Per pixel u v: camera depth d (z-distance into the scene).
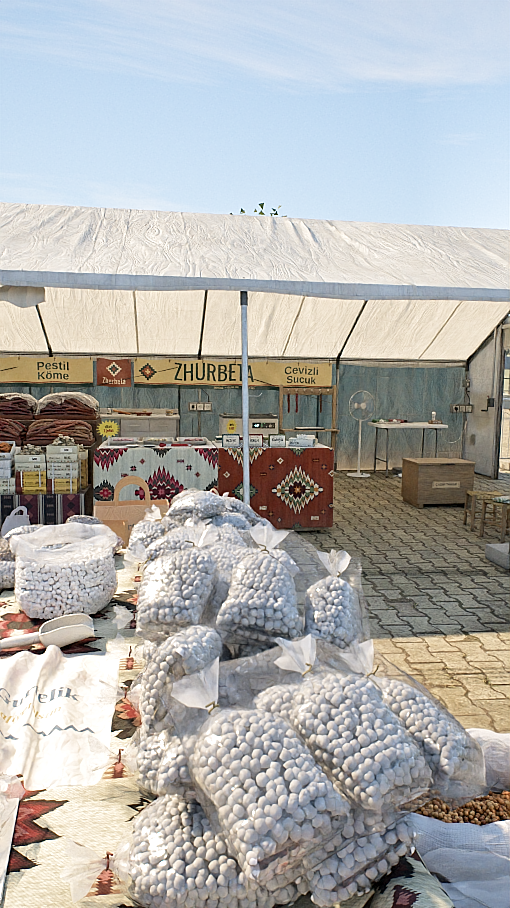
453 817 1.109
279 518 5.241
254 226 5.936
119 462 5.012
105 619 1.408
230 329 8.130
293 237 5.743
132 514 2.259
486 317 8.287
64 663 1.182
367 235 5.927
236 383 8.771
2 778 0.838
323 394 8.704
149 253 4.622
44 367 8.341
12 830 0.739
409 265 4.941
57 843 0.724
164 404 8.759
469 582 4.077
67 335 8.058
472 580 4.126
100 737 0.935
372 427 9.251
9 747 0.886
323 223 6.343
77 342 8.223
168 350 8.553
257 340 8.403
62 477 5.014
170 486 5.094
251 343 8.453
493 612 3.550
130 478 2.344
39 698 1.034
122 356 8.483
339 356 8.894
